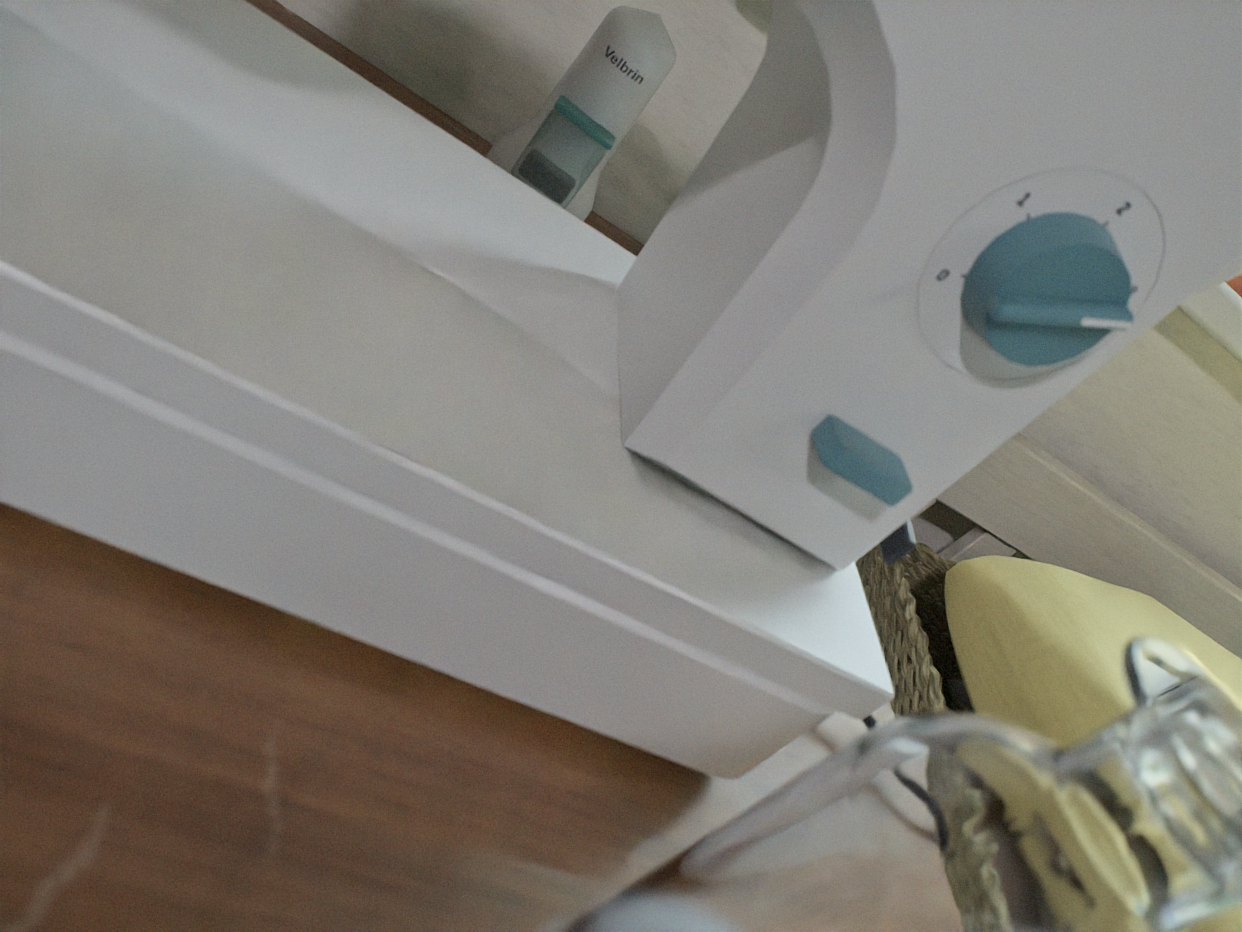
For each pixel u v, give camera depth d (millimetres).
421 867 234
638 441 273
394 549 232
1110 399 731
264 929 203
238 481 216
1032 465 701
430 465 218
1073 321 218
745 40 546
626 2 531
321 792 231
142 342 190
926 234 222
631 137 582
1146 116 204
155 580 240
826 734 379
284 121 278
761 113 278
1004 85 199
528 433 251
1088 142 208
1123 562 776
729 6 534
